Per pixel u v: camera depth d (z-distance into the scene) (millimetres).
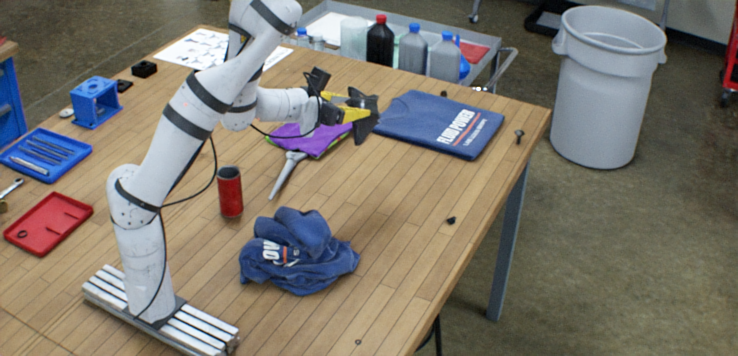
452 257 1703
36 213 1788
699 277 2962
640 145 3856
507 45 4862
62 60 4604
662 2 5013
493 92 2985
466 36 2939
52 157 2000
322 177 1958
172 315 1462
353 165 2008
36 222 1757
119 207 1259
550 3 5371
